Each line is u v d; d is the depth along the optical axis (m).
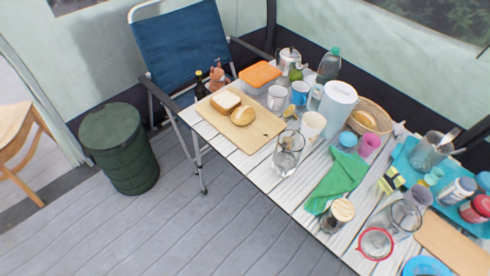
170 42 1.265
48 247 1.256
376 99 1.831
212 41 1.428
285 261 1.306
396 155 0.888
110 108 1.280
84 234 1.325
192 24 1.316
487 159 1.406
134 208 1.457
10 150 1.203
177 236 1.367
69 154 1.517
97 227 1.360
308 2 1.714
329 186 0.801
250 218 1.462
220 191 1.567
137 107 1.645
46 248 1.252
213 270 1.260
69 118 1.301
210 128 0.961
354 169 0.851
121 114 1.254
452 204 0.749
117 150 1.158
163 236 1.362
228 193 1.559
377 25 1.420
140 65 1.466
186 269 1.255
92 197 1.480
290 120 1.008
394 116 1.789
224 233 1.396
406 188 0.814
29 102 1.378
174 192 1.544
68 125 1.320
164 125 1.896
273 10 1.967
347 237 0.709
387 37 1.427
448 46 1.176
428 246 0.680
